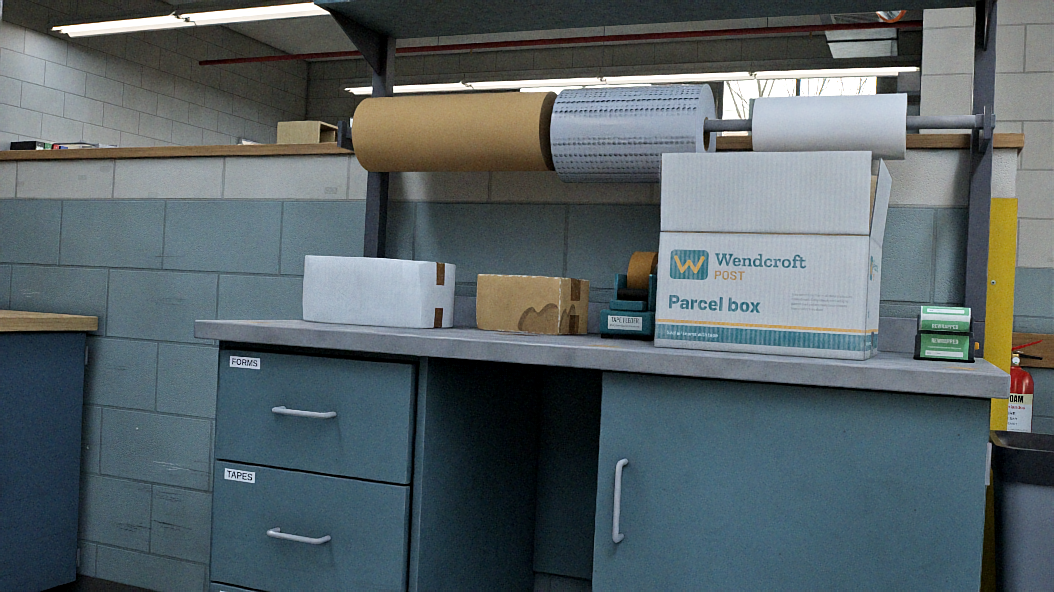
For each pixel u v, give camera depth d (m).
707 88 1.959
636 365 1.522
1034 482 1.599
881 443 1.413
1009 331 1.922
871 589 1.413
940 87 4.061
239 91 9.402
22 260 2.940
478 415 1.923
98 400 2.811
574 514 2.203
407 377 1.707
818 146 1.843
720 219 1.599
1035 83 3.924
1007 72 3.964
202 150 2.673
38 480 2.634
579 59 9.283
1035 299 3.909
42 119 7.285
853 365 1.402
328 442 1.765
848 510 1.428
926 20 4.086
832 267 1.527
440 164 2.148
